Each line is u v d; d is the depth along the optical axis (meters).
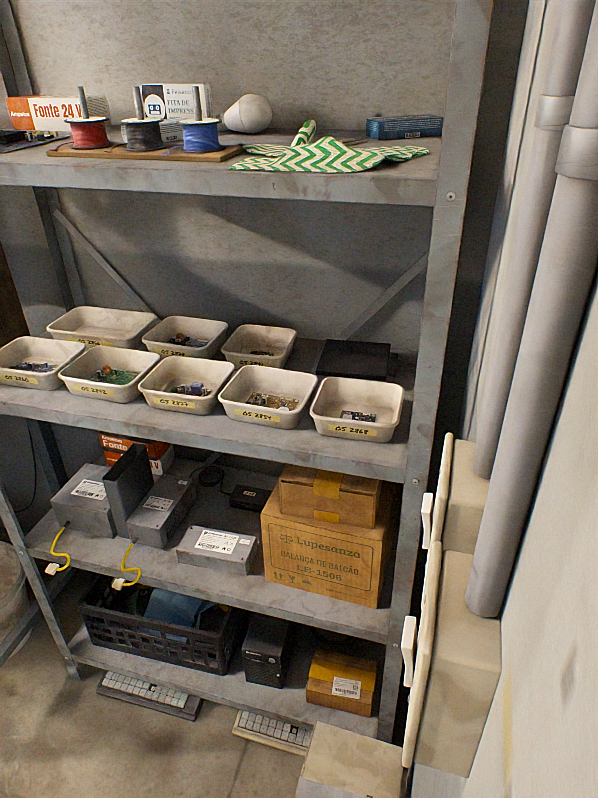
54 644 1.646
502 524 0.246
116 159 0.754
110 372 1.079
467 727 0.291
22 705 1.495
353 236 1.080
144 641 1.440
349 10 0.887
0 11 1.032
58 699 1.507
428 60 0.893
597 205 0.170
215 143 0.747
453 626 0.279
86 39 1.025
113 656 1.483
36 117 1.010
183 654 1.477
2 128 1.068
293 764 1.361
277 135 0.920
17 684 1.545
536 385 0.207
